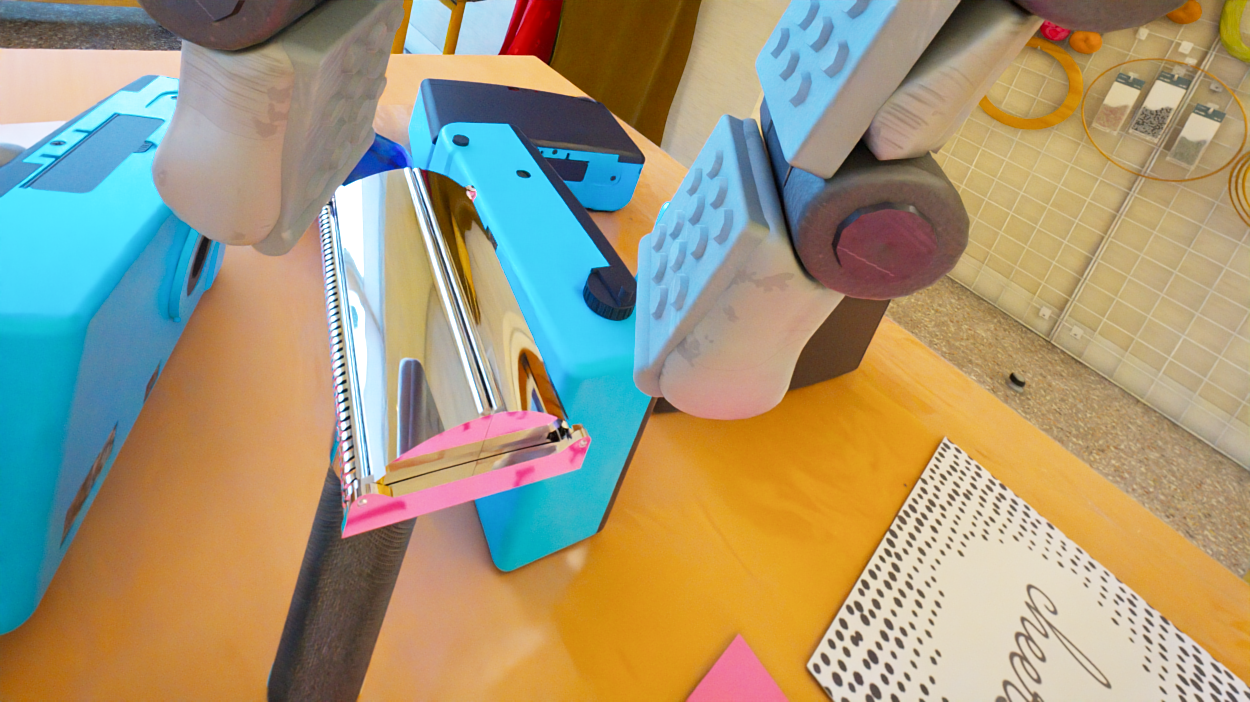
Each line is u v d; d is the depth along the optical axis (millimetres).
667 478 181
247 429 156
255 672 115
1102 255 1792
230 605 123
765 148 61
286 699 83
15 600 102
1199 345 1624
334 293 74
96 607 117
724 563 163
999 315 1907
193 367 167
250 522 138
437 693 121
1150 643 179
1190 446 1567
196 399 159
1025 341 1806
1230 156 1625
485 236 89
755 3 1347
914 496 202
